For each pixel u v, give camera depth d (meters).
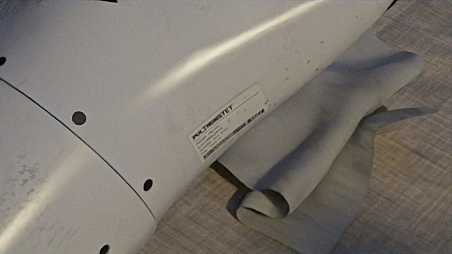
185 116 0.341
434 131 0.757
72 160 0.323
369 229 0.689
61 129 0.323
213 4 0.342
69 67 0.331
